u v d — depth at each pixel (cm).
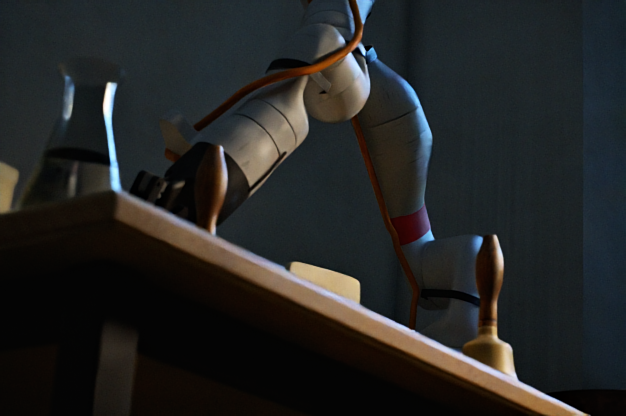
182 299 90.4
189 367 91.5
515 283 228.8
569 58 237.0
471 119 245.1
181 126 141.1
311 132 229.2
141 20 199.1
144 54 198.5
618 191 238.9
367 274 236.1
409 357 102.0
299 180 224.4
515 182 235.3
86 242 81.7
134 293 85.7
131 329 85.0
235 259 87.0
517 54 243.8
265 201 216.2
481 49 248.8
